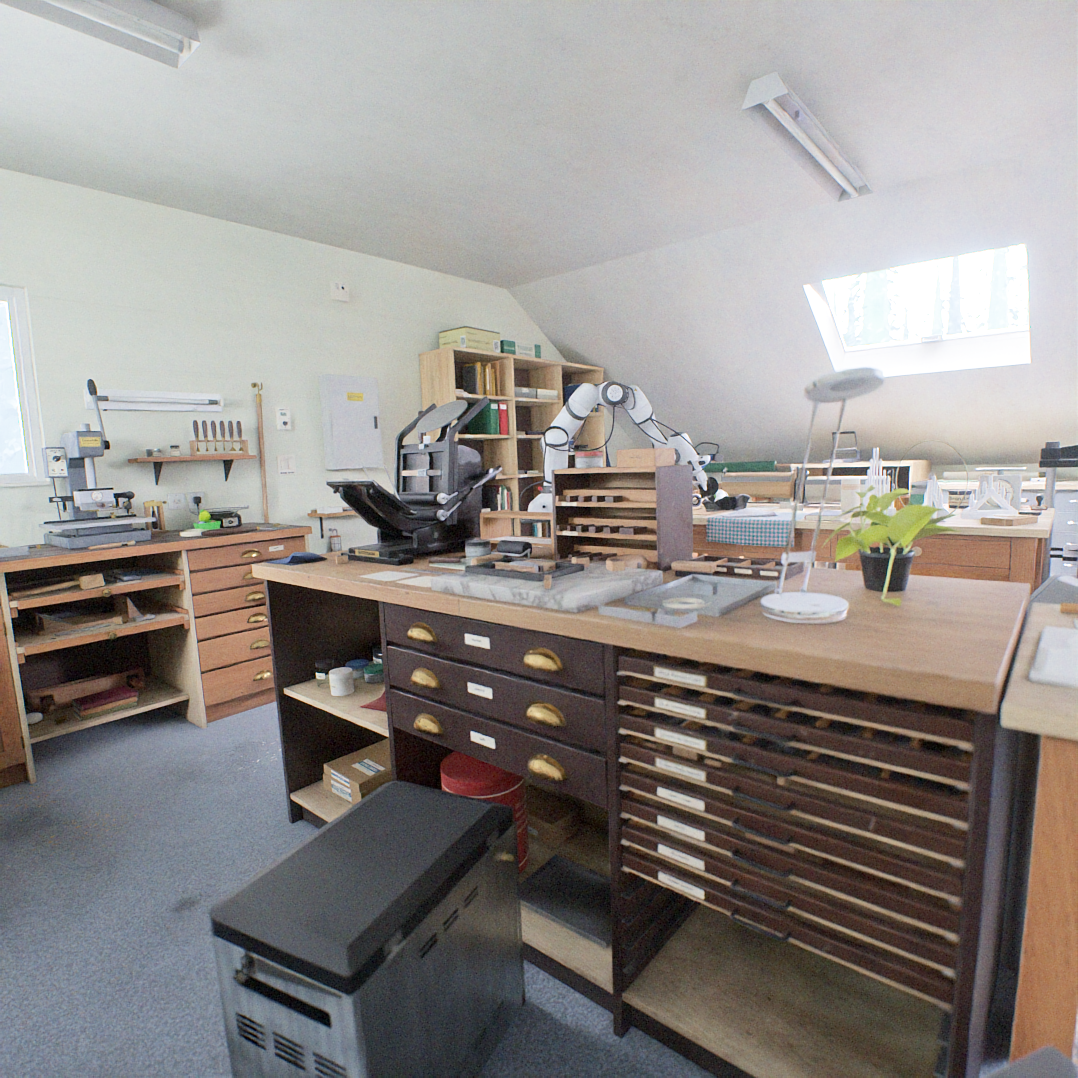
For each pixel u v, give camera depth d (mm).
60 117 2357
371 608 2309
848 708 913
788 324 4494
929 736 848
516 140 2742
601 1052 1242
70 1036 1301
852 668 868
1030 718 733
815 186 3326
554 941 1404
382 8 1888
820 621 1057
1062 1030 777
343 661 2231
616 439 6478
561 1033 1289
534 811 1811
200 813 2190
